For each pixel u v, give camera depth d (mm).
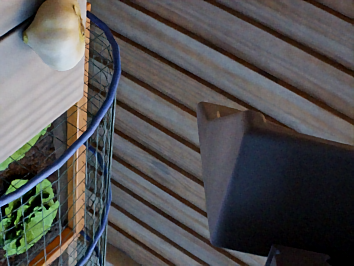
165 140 1402
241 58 1158
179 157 1412
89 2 1301
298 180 100
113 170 1590
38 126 496
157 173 1492
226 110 171
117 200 1661
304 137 99
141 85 1346
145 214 1616
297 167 99
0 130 454
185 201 1490
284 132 99
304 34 1045
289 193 101
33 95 469
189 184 1438
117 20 1285
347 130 1095
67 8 400
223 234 104
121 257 1813
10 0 393
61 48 400
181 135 1373
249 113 104
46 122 503
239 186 101
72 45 403
